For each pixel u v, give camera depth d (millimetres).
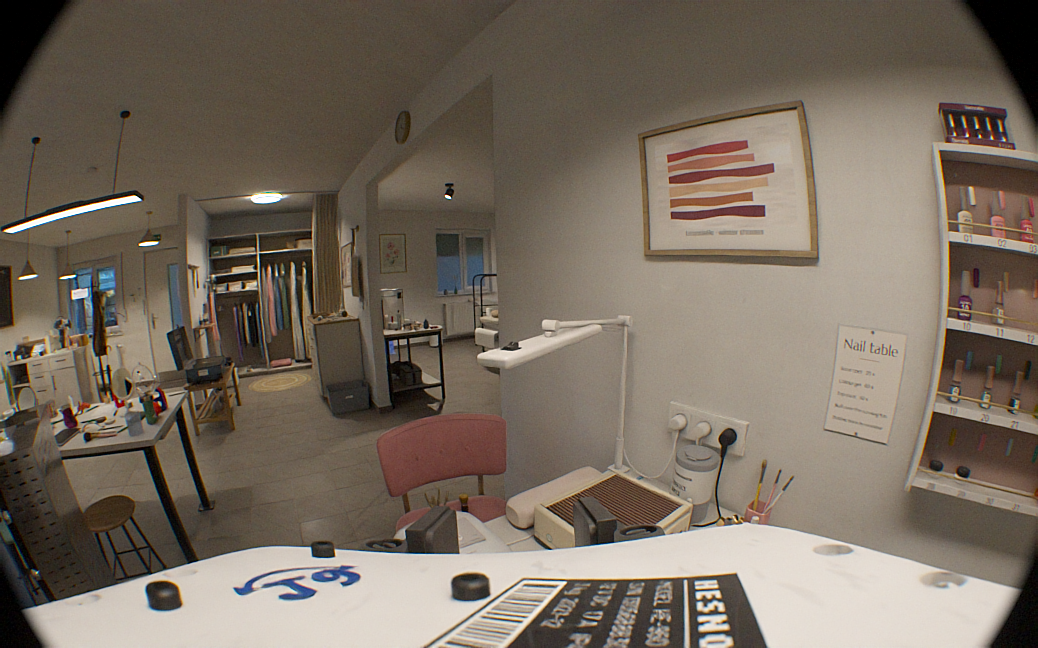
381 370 3652
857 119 459
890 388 493
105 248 3642
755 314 743
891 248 467
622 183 997
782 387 702
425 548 92
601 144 1031
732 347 800
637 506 738
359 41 1394
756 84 618
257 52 1231
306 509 2005
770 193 658
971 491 288
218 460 2453
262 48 1214
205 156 2310
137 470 2018
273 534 1714
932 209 376
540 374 1422
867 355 533
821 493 620
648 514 711
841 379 584
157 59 906
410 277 6922
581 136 1090
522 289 1450
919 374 440
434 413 3707
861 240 518
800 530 656
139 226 3793
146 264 4199
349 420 3492
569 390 1298
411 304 7005
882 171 448
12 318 1800
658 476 968
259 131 2180
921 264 418
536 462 1513
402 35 1412
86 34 432
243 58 1235
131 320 4120
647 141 892
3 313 1584
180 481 2037
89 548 589
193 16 771
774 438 722
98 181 1809
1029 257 197
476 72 1529
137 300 4156
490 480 2460
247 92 1581
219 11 824
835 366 594
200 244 3962
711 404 860
